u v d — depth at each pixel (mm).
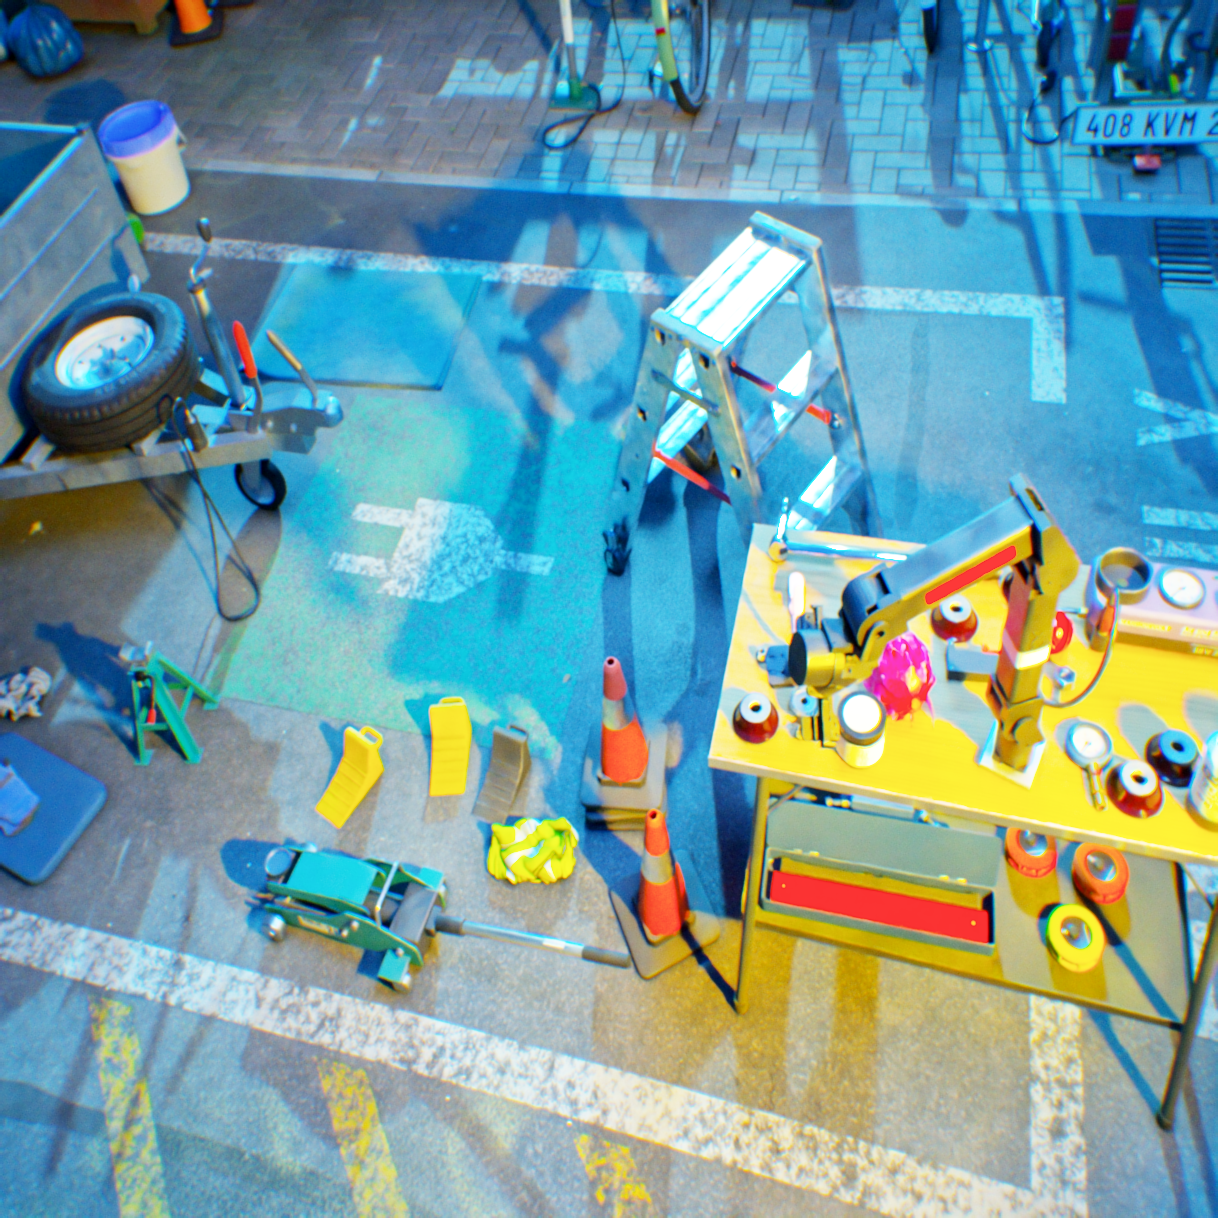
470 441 3556
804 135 4406
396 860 2666
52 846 2790
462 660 3011
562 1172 2200
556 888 2565
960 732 1757
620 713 2474
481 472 3461
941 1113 2178
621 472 2914
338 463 3569
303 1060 2404
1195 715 1725
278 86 5229
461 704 2800
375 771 2797
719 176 4308
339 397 3776
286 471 3578
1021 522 1378
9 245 3125
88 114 5279
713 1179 2157
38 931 2679
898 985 2335
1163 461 3123
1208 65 3824
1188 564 2898
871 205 4055
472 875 2614
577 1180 2187
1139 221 3786
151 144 4488
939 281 3737
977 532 1397
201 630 3203
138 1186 2293
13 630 3297
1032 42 4588
